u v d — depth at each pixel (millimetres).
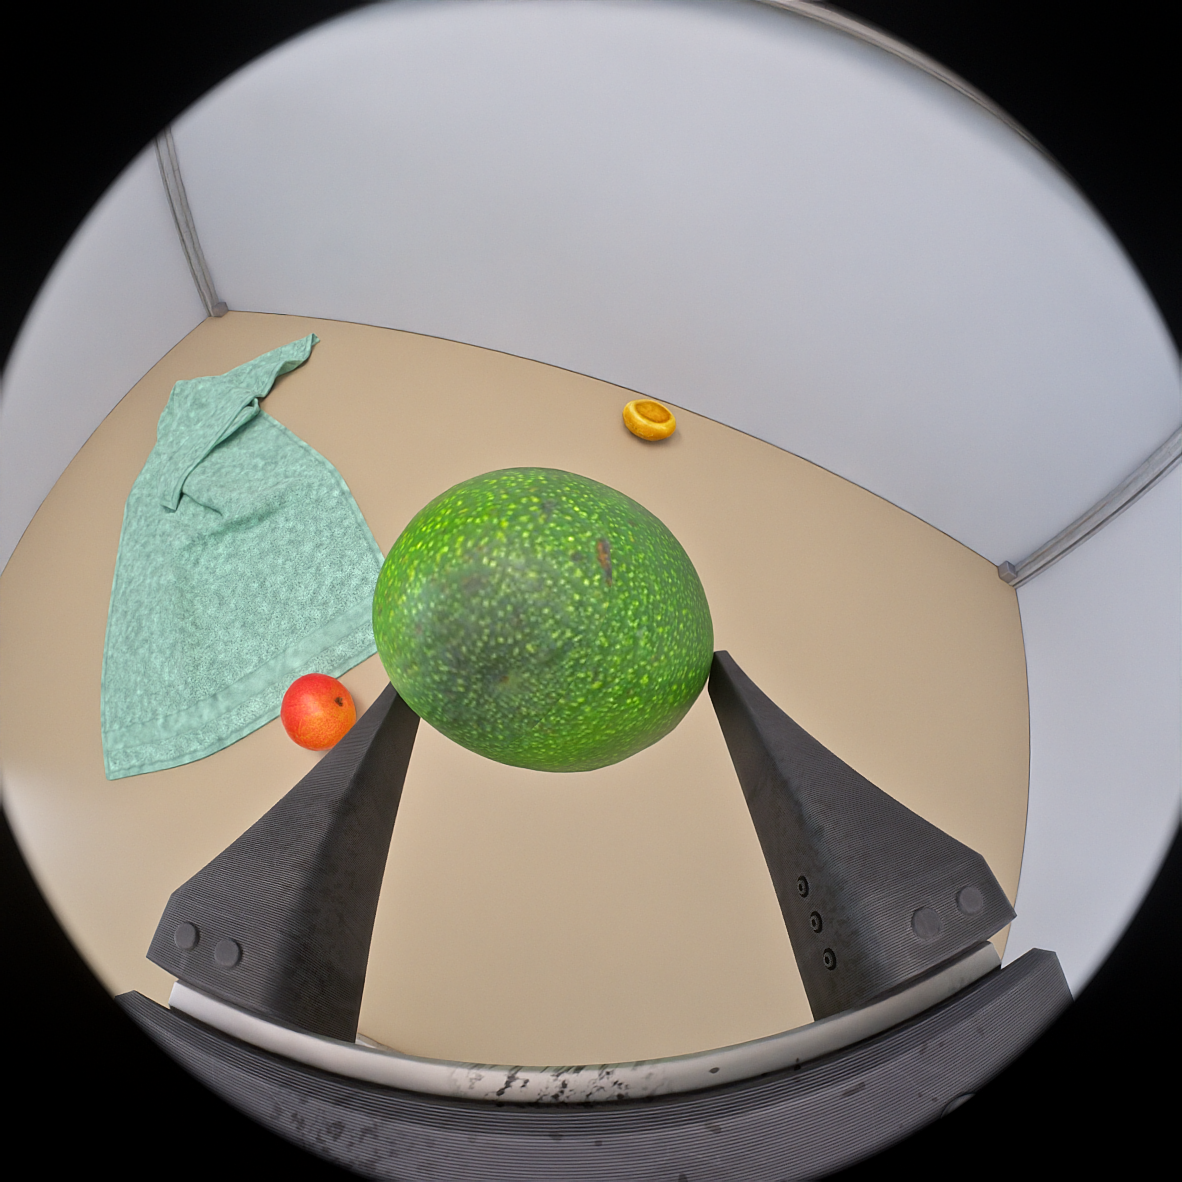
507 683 66
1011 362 368
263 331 652
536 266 519
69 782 273
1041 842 381
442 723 72
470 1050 269
